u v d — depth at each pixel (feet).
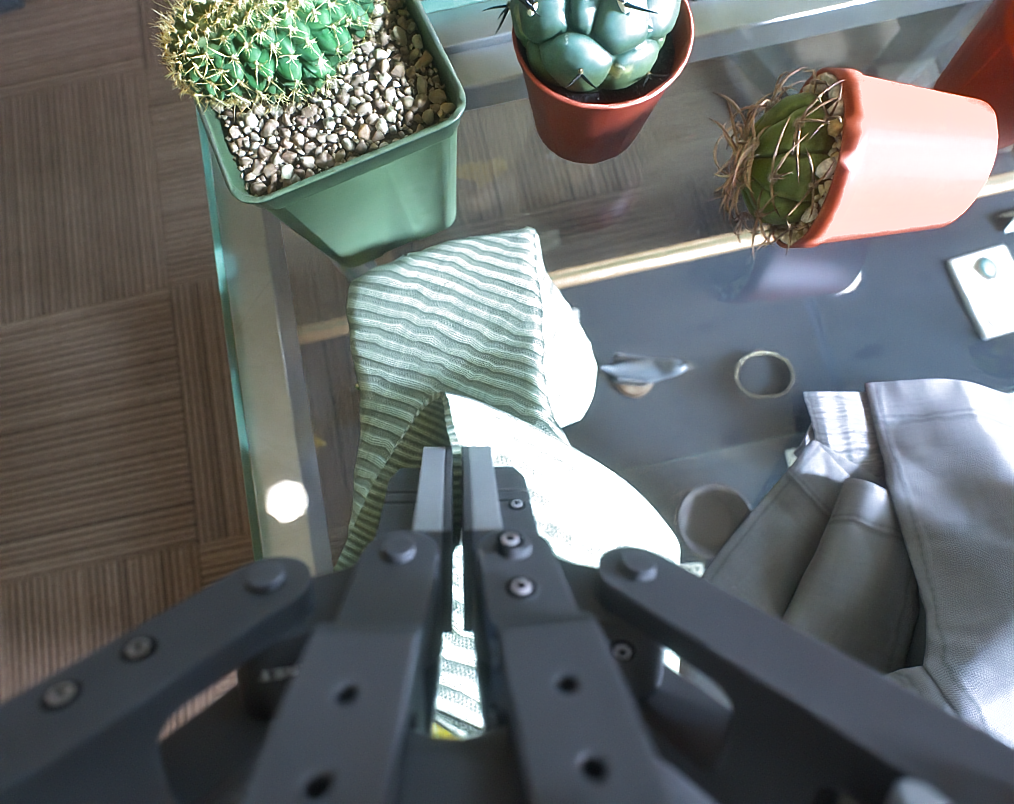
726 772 0.228
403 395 0.635
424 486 0.347
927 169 0.608
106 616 3.772
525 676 0.186
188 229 4.261
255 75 0.511
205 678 0.212
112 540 3.861
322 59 0.514
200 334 4.106
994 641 0.541
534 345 0.596
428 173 0.640
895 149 0.599
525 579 0.258
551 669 0.189
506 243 0.679
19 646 3.759
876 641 0.648
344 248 0.735
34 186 4.378
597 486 0.481
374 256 0.800
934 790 0.169
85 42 4.598
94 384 4.068
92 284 4.210
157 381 4.054
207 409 4.002
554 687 0.182
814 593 0.660
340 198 0.613
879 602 0.647
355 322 0.664
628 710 0.174
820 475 0.702
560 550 0.451
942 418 0.690
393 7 0.603
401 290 0.659
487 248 0.677
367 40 0.599
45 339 4.146
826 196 0.622
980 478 0.645
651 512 0.517
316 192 0.577
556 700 0.177
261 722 0.255
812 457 0.705
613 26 0.600
